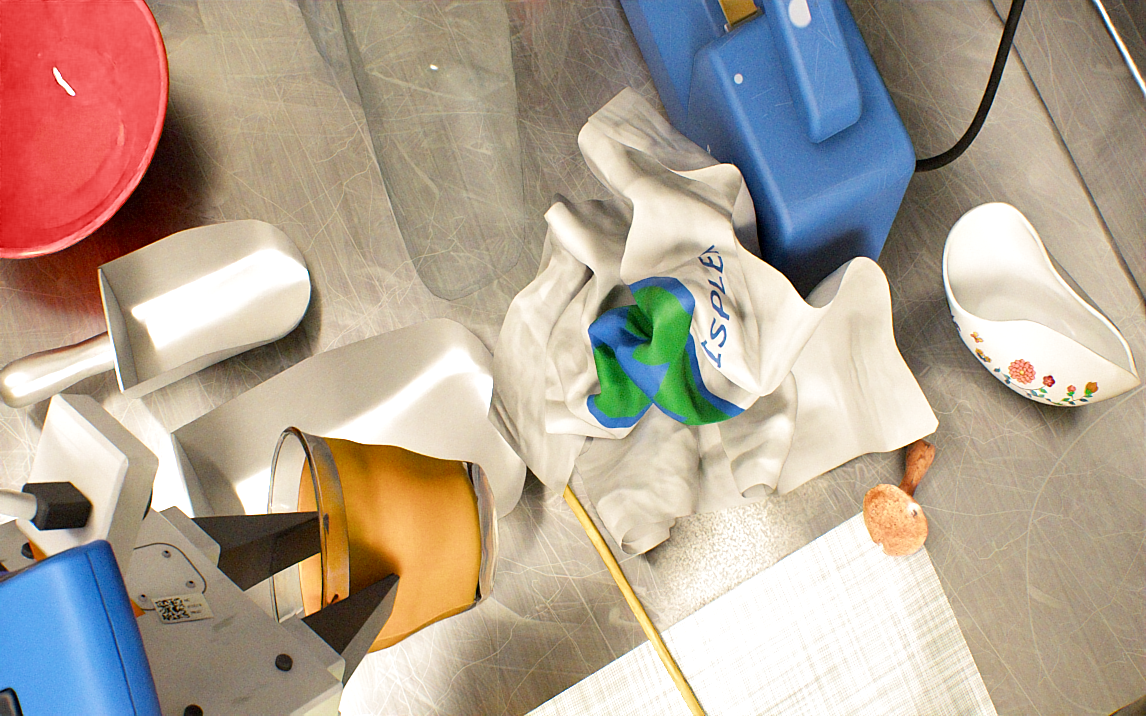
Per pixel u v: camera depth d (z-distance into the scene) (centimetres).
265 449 73.3
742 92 68.7
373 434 75.2
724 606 72.3
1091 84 75.8
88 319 77.9
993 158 80.3
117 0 79.2
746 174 69.6
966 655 71.4
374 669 71.8
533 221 79.4
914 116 81.2
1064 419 75.5
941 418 75.6
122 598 34.8
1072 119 78.7
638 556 73.4
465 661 71.8
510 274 78.5
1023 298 77.0
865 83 68.8
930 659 71.4
